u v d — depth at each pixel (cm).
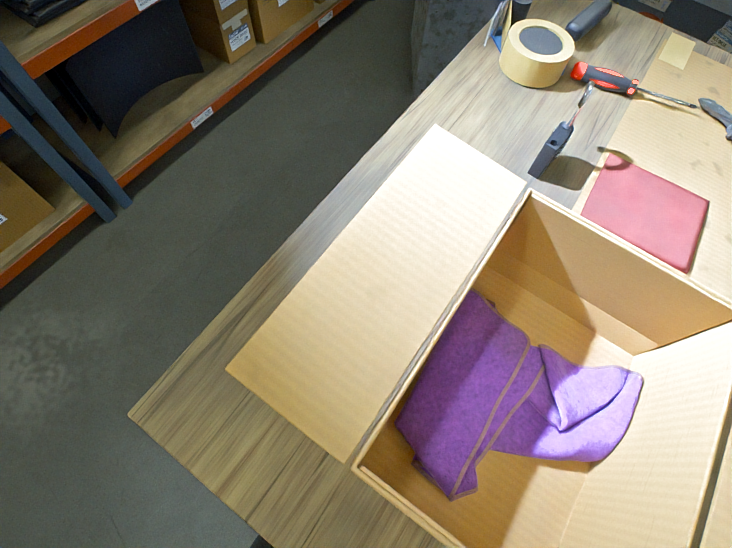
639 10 189.3
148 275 142.4
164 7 140.9
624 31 76.5
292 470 41.5
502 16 76.5
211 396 44.2
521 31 67.0
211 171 163.3
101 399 123.8
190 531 110.2
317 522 39.6
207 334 47.2
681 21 187.3
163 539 109.1
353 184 57.6
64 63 130.9
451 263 34.1
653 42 75.5
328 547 38.7
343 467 41.8
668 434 34.3
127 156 146.0
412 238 34.6
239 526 111.3
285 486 40.8
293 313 30.8
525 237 43.4
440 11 152.1
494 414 43.0
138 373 127.7
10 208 122.1
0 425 119.2
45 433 118.9
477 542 39.1
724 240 56.3
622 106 67.3
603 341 48.7
